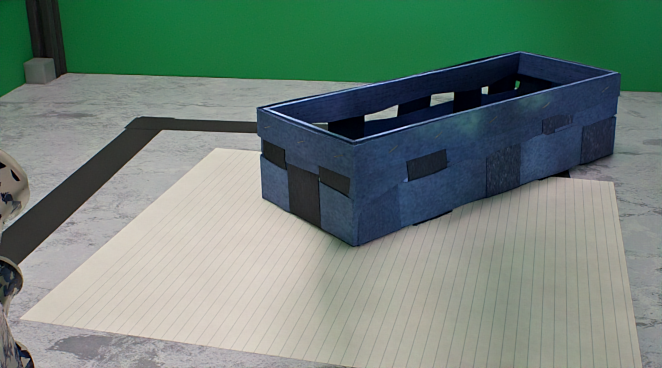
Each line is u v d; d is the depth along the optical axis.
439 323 0.512
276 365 0.472
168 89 1.014
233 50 1.048
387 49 1.021
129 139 0.839
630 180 0.734
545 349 0.486
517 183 0.711
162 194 0.705
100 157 0.790
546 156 0.726
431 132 0.629
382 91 0.733
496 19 0.990
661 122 0.888
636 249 0.607
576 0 0.969
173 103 0.958
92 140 0.837
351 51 1.028
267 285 0.557
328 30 1.022
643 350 0.485
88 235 0.631
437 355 0.480
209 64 1.059
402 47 1.018
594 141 0.765
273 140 0.653
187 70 1.066
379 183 0.605
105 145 0.823
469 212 0.669
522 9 0.981
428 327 0.508
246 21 1.031
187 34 1.047
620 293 0.547
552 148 0.728
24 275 0.572
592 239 0.622
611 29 0.977
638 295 0.545
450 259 0.592
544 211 0.670
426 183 0.639
